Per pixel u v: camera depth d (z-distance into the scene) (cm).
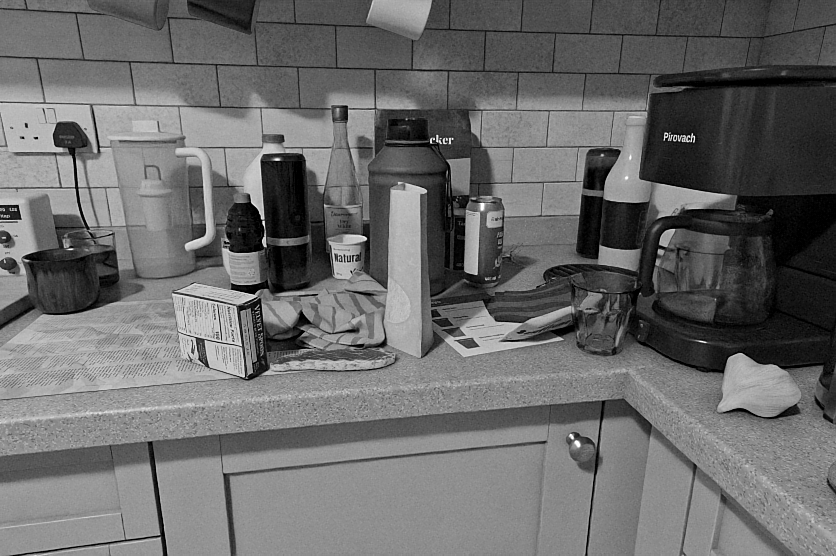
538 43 113.9
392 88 111.2
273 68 106.3
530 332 68.5
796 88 53.3
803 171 56.1
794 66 52.8
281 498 65.6
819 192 57.3
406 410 59.8
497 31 111.9
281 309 70.7
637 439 71.7
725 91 55.7
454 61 111.9
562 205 125.1
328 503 67.0
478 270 91.3
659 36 118.1
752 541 52.5
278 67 106.4
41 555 61.3
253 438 61.9
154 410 54.7
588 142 121.9
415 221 62.3
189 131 106.8
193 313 60.8
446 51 111.1
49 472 59.5
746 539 53.3
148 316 78.4
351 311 78.5
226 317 58.5
